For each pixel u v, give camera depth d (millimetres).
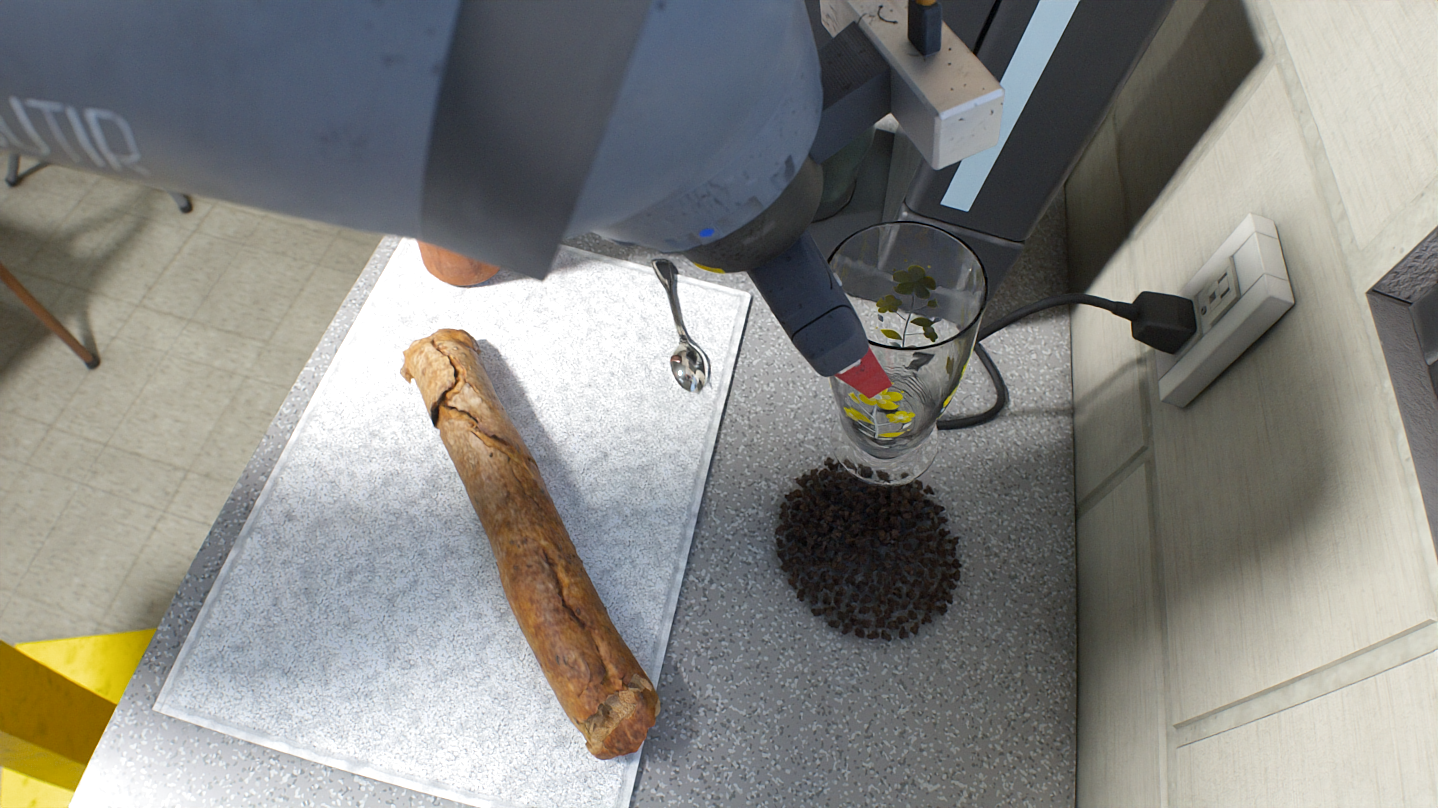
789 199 288
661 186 180
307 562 551
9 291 1616
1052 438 715
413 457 605
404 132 133
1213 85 624
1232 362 513
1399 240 393
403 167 140
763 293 307
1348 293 421
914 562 625
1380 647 343
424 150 137
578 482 616
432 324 670
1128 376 652
